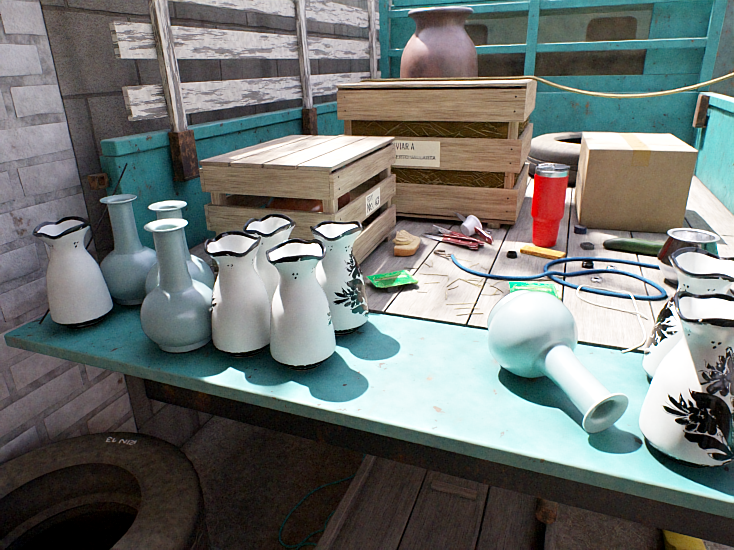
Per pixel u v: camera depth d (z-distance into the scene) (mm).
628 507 1043
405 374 935
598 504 1066
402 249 1489
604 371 929
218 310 962
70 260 1084
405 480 1646
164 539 1008
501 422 805
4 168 1226
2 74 1194
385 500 1572
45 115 1306
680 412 677
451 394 876
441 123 1682
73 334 1109
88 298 1107
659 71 2595
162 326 977
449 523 1488
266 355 1009
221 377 941
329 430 1269
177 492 1111
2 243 1240
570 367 804
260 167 1218
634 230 1665
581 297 1205
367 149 1375
